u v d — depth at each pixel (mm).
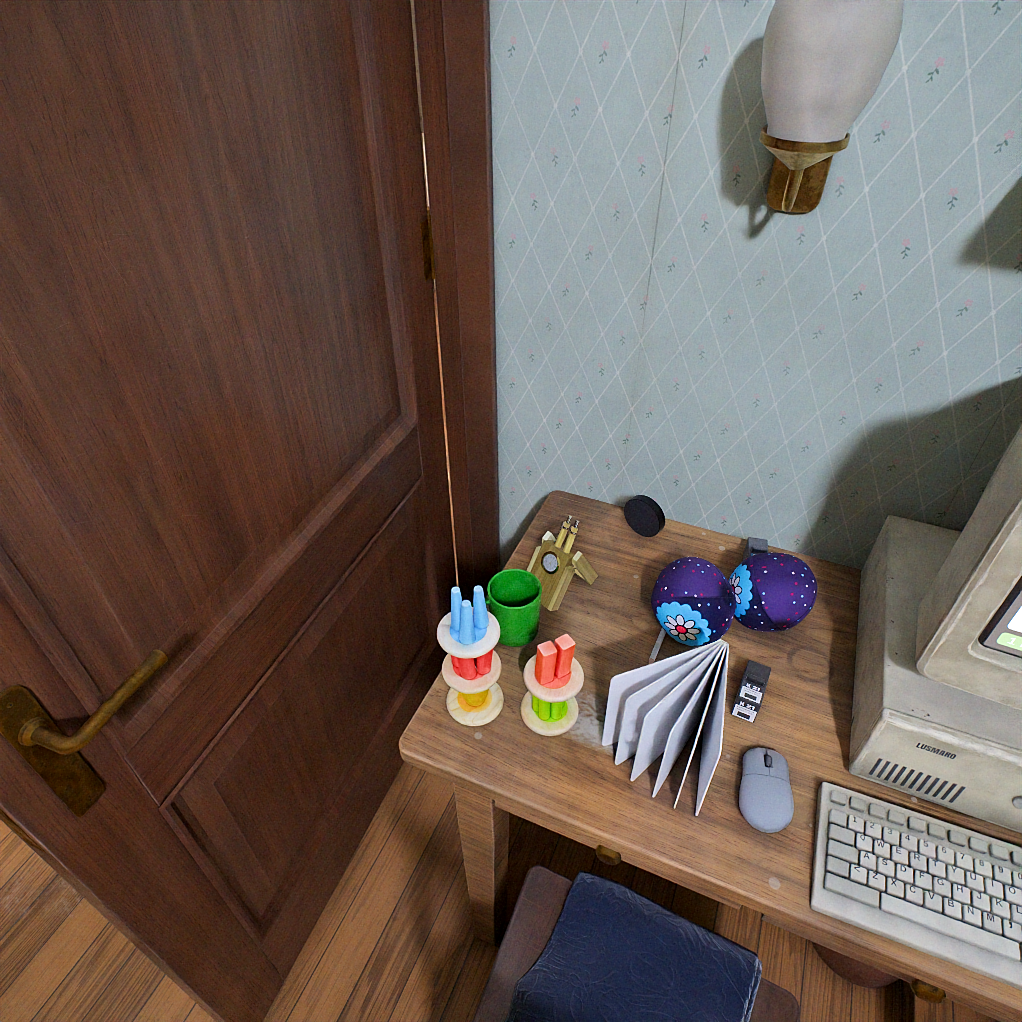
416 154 1080
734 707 934
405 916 1450
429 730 932
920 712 795
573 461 1355
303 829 1280
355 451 1134
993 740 769
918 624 806
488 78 978
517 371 1278
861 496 1152
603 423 1271
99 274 625
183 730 884
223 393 810
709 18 843
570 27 908
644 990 959
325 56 836
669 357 1138
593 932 1014
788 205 809
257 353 849
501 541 1585
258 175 780
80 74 566
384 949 1404
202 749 931
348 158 926
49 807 712
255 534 932
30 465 607
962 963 714
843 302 979
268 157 788
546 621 1075
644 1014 938
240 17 704
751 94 873
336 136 892
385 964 1384
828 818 820
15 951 1405
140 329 681
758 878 787
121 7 585
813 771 884
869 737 824
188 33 652
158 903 921
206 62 678
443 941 1414
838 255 945
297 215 858
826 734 924
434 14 966
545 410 1307
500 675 999
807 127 718
